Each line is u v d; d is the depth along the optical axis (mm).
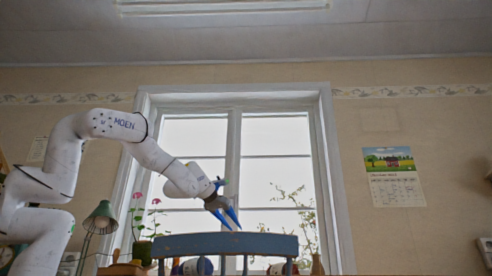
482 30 2316
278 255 962
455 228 1827
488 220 1844
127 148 1124
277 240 980
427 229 1829
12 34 2368
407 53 2472
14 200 946
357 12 2198
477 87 2312
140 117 1060
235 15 2218
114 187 2015
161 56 2505
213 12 2108
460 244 1784
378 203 1911
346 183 1983
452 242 1790
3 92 2443
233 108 2443
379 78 2387
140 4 2068
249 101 2452
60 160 970
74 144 1003
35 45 2437
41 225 940
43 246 916
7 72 2543
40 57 2526
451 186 1951
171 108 2470
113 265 1039
